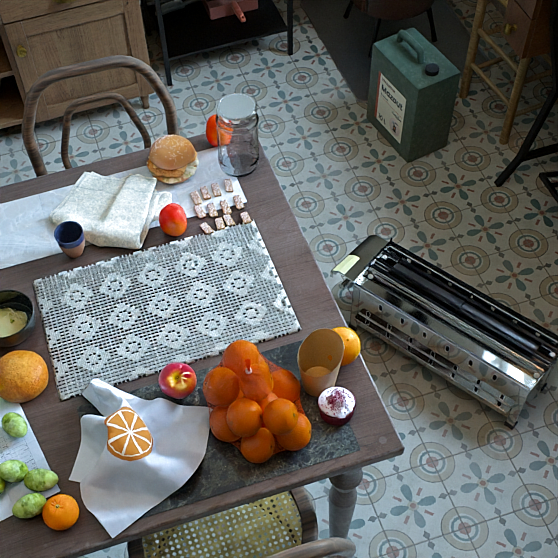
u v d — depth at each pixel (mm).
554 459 2305
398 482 2294
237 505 1481
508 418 2336
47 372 1607
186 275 1735
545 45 2436
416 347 2406
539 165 2885
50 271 1763
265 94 3150
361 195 2856
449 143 2964
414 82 2674
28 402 1596
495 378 2405
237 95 1778
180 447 1523
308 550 1290
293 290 1703
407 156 2897
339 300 2628
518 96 2770
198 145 1938
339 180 2898
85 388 1606
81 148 3049
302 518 1763
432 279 2382
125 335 1661
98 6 2712
